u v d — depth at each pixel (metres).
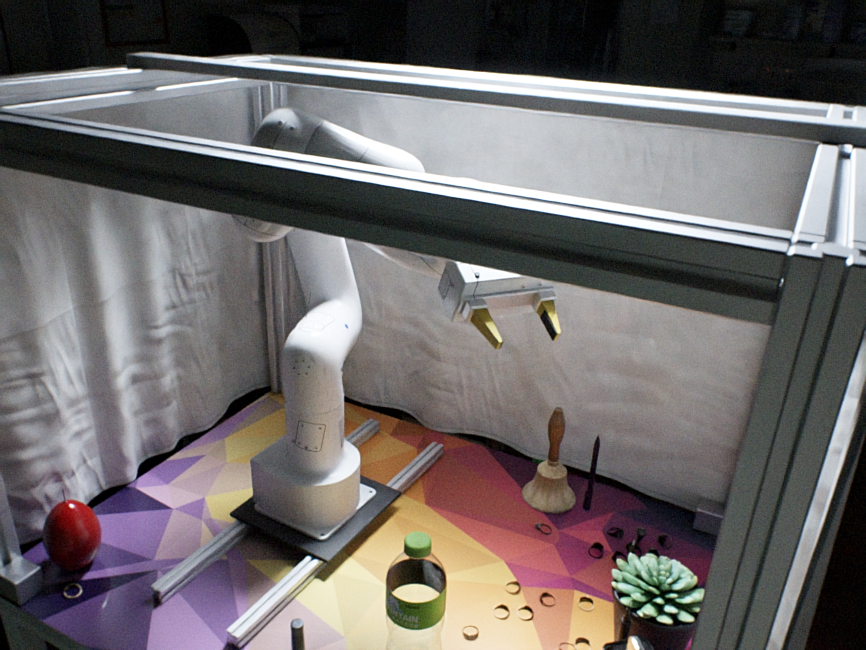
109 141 0.545
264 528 1.026
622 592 0.852
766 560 0.414
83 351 1.040
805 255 0.349
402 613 0.757
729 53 4.492
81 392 1.051
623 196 1.023
